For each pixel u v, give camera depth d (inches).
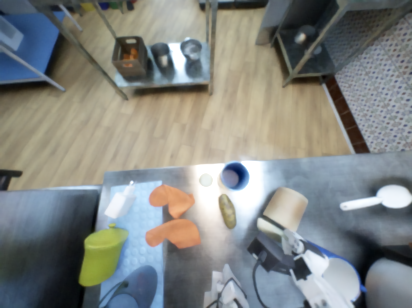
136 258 12.92
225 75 64.58
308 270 6.20
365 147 47.82
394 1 33.30
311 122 56.27
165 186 14.68
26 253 9.99
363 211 14.18
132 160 51.85
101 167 51.10
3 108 59.84
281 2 54.62
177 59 56.38
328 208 14.31
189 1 83.20
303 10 58.22
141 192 14.81
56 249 11.94
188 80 52.84
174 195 14.55
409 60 36.54
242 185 12.81
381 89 42.58
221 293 9.50
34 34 61.65
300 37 57.27
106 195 14.92
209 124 56.41
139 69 51.03
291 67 55.47
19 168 51.27
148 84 52.40
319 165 15.75
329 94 59.80
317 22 63.41
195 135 54.90
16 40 58.75
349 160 15.91
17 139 55.06
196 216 14.18
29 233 10.23
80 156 52.54
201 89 62.11
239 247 13.28
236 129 55.57
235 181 15.01
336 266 11.03
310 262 6.87
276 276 12.54
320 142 53.45
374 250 13.10
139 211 14.21
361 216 14.04
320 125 55.80
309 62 56.24
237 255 13.08
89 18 78.92
